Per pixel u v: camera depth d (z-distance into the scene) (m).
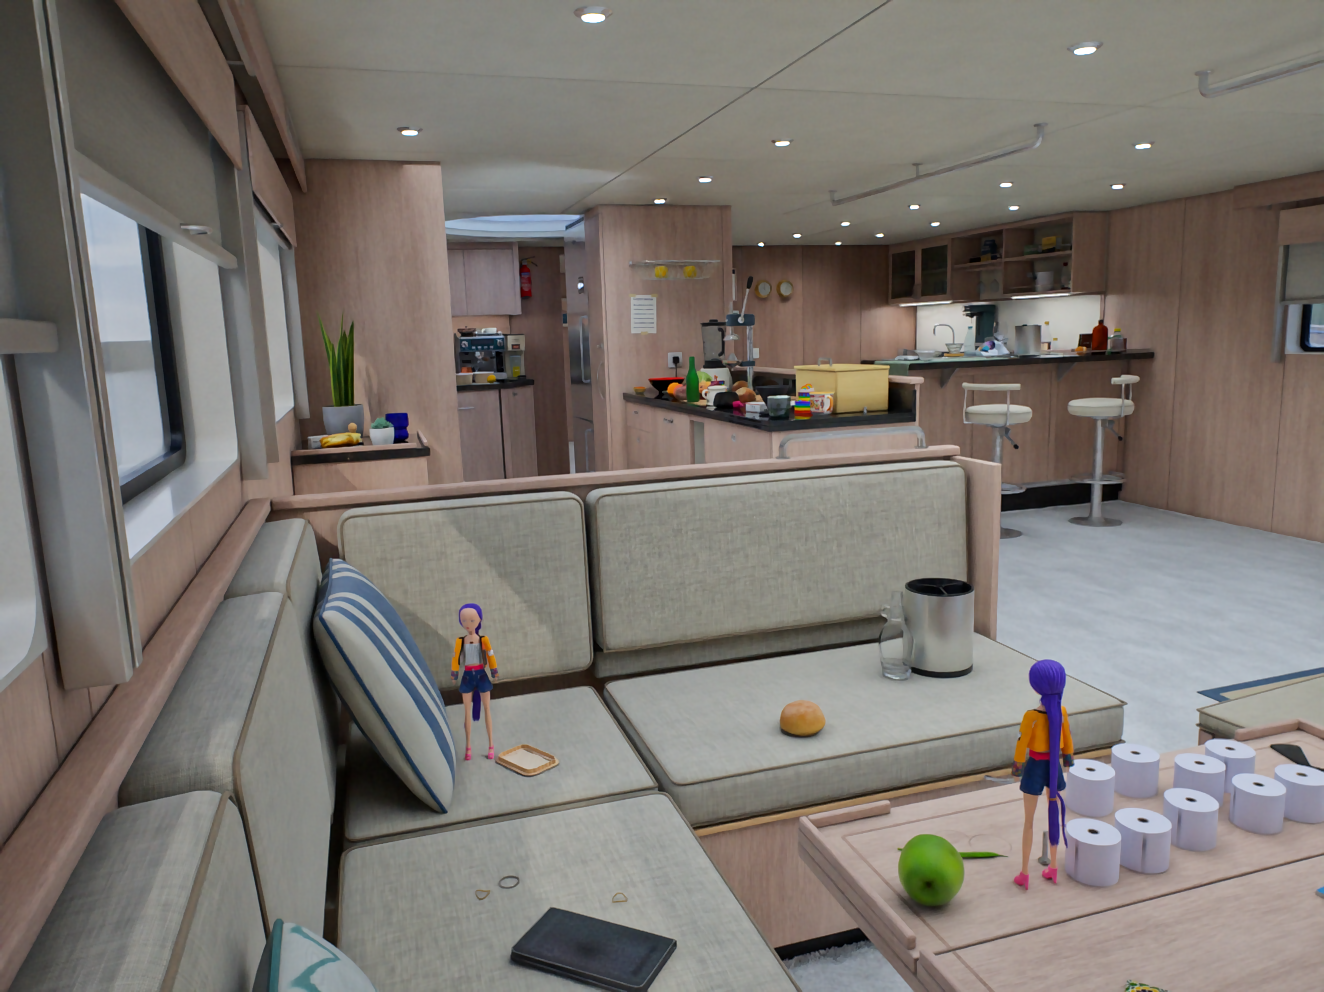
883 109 3.074
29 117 0.713
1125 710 2.993
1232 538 5.222
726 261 5.377
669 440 4.604
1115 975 1.031
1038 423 6.066
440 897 1.346
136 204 1.043
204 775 0.823
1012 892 1.186
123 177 1.100
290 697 1.153
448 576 2.053
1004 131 3.498
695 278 5.222
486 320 7.343
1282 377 5.171
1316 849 1.259
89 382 0.758
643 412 4.999
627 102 2.866
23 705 0.705
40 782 0.725
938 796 1.864
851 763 1.774
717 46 2.330
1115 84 2.844
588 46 2.295
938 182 4.721
